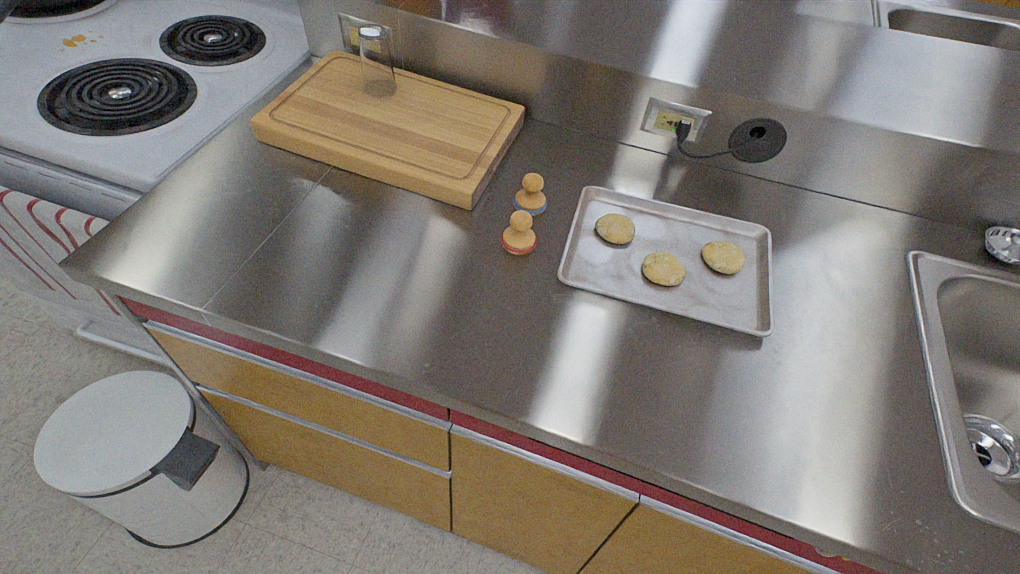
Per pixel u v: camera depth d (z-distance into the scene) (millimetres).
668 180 1014
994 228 955
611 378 740
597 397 720
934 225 988
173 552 1384
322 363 759
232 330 771
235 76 1094
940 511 670
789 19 1119
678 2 1135
